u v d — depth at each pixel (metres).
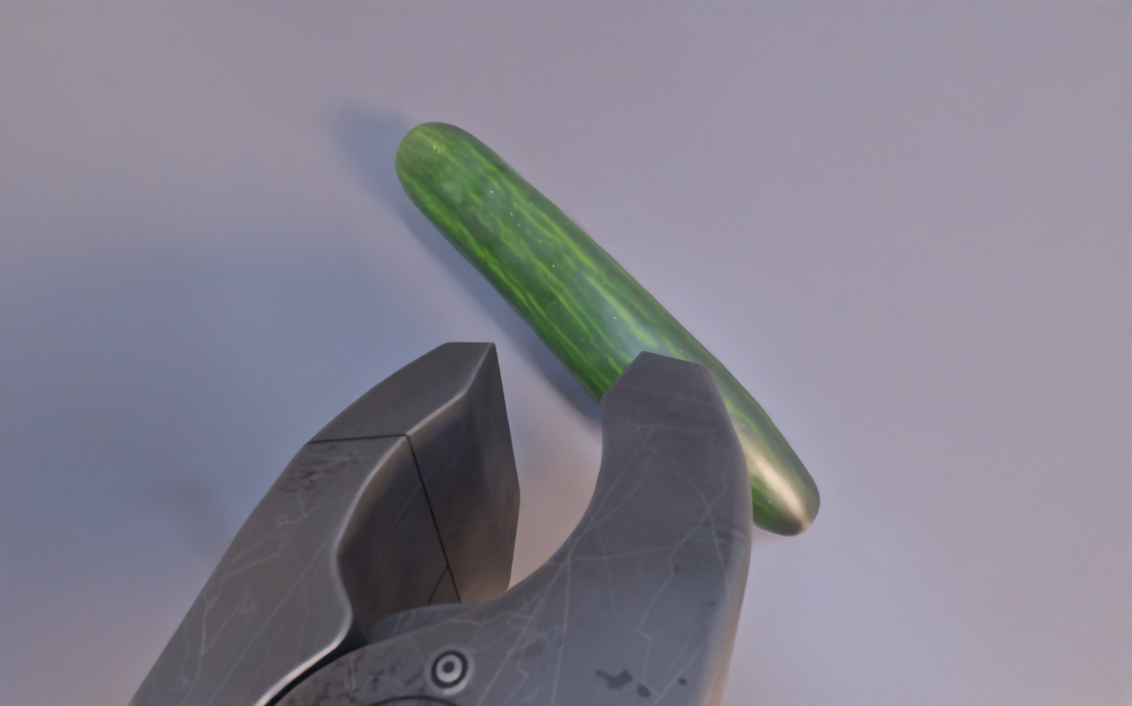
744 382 0.215
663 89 0.264
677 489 0.095
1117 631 0.177
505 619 0.078
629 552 0.085
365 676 0.074
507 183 0.210
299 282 0.249
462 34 0.288
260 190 0.268
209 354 0.241
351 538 0.094
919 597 0.185
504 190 0.209
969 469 0.197
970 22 0.259
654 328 0.183
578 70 0.273
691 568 0.082
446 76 0.280
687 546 0.085
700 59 0.268
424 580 0.125
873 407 0.207
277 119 0.281
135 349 0.246
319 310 0.243
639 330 0.183
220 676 0.075
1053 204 0.226
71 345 0.249
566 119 0.264
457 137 0.218
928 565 0.188
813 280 0.225
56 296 0.259
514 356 0.227
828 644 0.184
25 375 0.247
